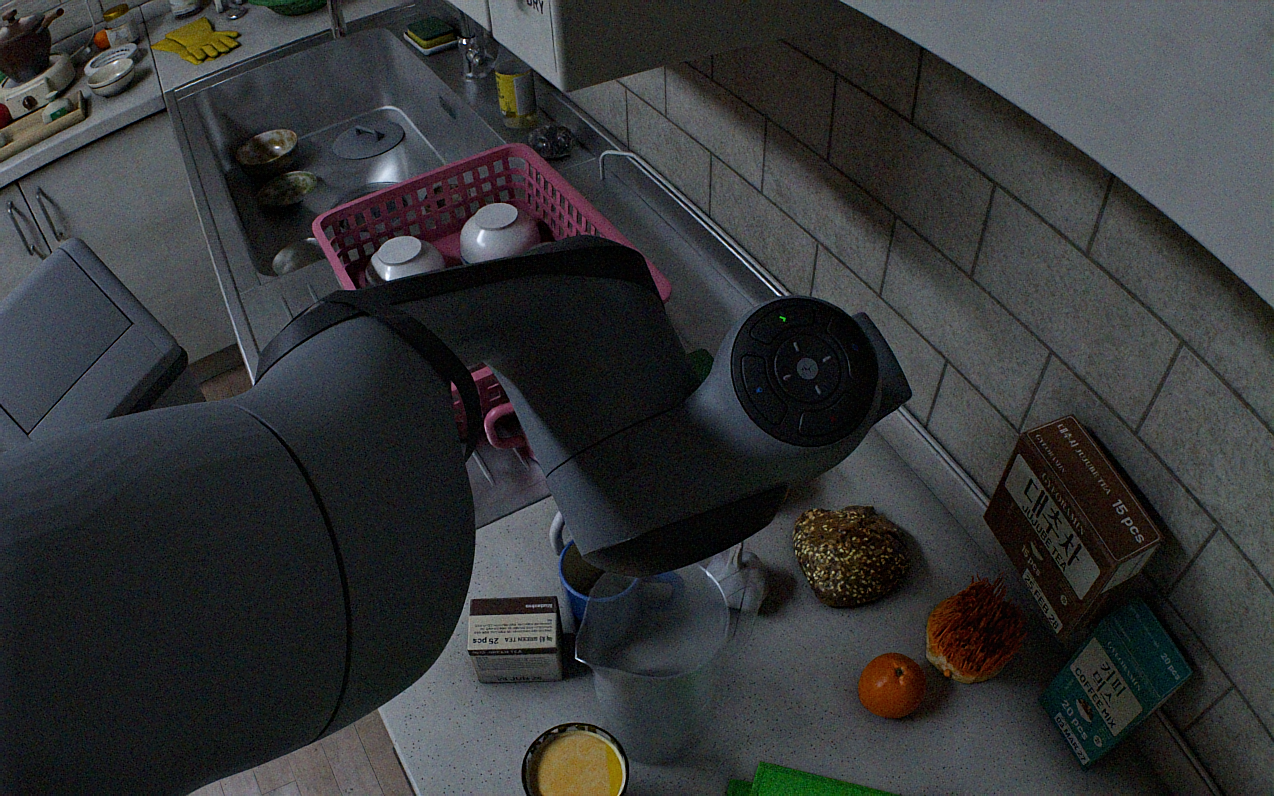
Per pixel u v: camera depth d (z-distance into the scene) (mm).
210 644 200
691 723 752
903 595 805
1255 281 176
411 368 306
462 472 295
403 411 285
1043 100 221
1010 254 642
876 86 696
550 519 895
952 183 668
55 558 177
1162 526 587
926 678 752
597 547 447
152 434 218
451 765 747
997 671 734
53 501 185
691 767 728
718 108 948
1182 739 619
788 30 570
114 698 181
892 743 719
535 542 880
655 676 782
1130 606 607
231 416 240
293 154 1685
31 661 168
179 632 194
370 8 1766
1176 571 585
